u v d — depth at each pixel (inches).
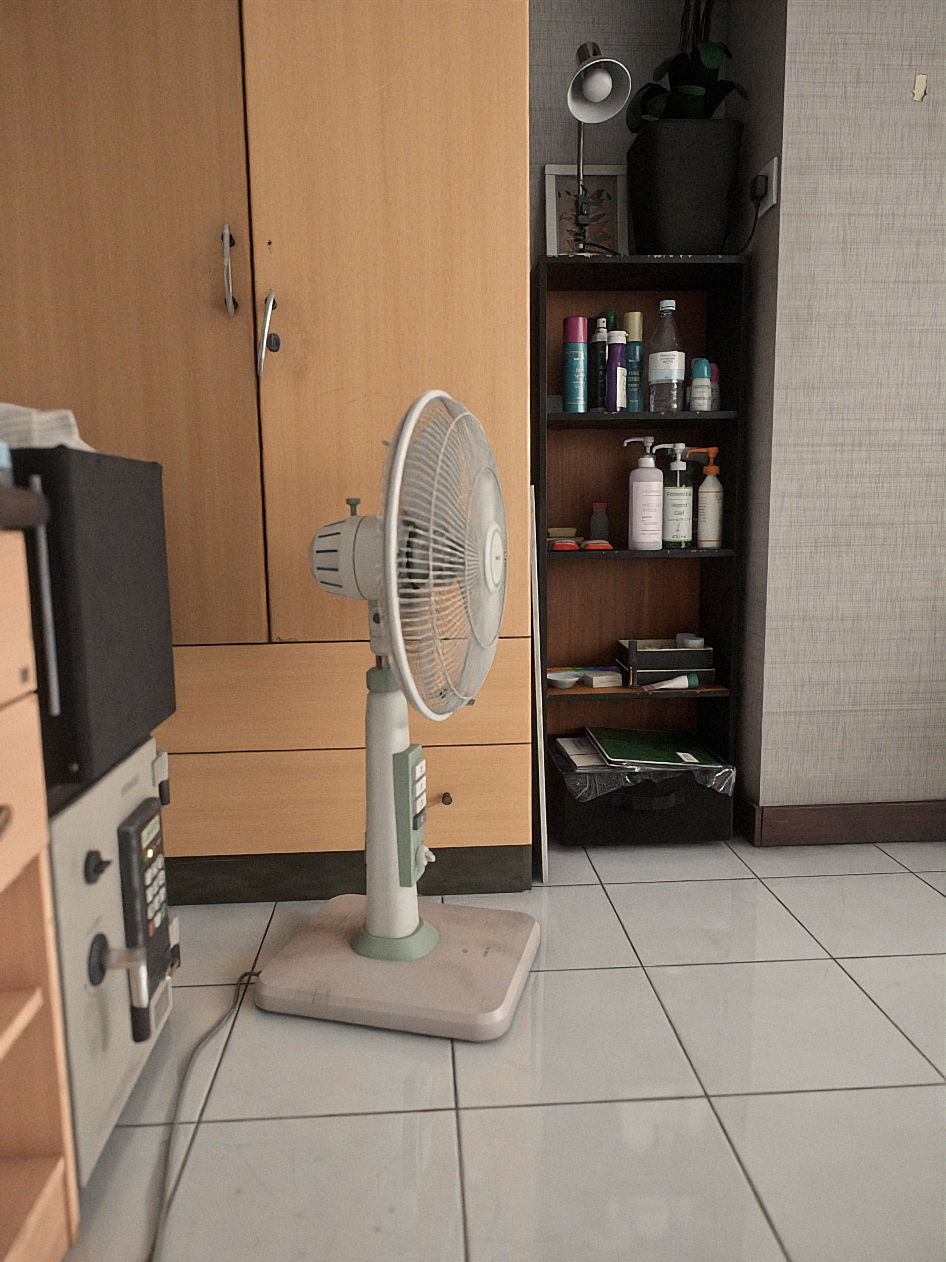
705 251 69.36
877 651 69.69
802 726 70.22
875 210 64.86
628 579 79.82
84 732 34.22
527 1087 41.89
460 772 61.16
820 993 49.60
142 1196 35.53
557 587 79.56
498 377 57.51
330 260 55.89
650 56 74.39
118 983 38.96
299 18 53.80
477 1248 32.80
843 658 69.61
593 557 70.82
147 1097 41.56
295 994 47.73
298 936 53.71
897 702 70.39
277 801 60.71
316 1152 37.84
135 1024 36.52
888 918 58.45
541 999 49.39
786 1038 45.45
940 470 67.91
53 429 35.45
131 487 40.06
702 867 67.14
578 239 70.23
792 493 67.50
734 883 64.21
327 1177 36.41
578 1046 45.03
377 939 50.83
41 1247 30.62
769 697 69.72
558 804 70.14
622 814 69.58
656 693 72.73
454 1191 35.56
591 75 64.61
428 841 61.74
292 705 59.82
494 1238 33.24
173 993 50.55
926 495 68.13
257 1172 36.74
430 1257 32.44
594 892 63.04
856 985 50.37
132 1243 33.25
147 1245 33.15
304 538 58.27
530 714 61.00
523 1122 39.51
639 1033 46.07
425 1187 35.79
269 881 61.99
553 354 76.62
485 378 57.47
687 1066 43.29
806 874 65.60
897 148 64.32
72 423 35.51
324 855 61.95
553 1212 34.43
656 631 80.66
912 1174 36.12
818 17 62.74
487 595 46.77
